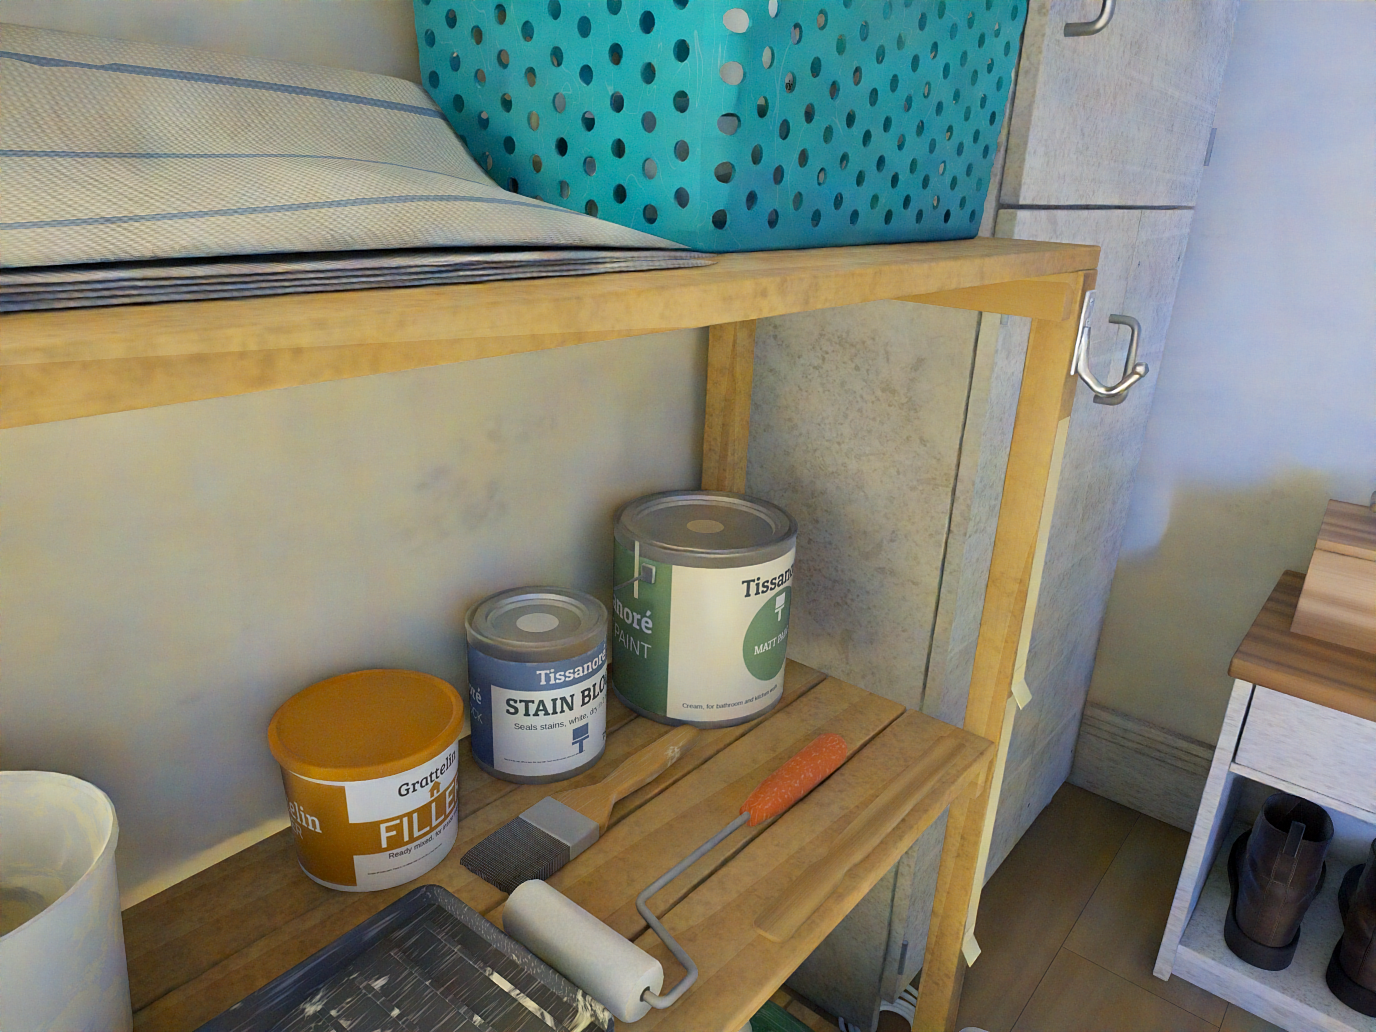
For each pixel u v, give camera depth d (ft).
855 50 1.606
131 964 1.759
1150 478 4.601
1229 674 3.430
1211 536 4.489
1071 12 2.452
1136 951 4.066
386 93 1.543
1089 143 2.796
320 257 0.939
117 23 1.561
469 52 1.687
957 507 2.832
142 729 1.897
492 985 1.607
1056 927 4.177
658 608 2.489
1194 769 4.747
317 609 2.141
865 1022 3.582
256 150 1.204
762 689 2.619
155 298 0.780
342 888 1.949
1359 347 3.948
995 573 2.472
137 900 1.982
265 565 2.014
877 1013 3.581
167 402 0.677
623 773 2.311
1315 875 3.621
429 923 1.724
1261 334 4.160
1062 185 2.713
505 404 2.418
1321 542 3.498
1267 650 3.476
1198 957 3.801
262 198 0.987
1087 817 4.918
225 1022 1.481
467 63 1.699
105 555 1.758
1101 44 2.670
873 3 1.603
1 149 0.992
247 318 0.734
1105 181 2.991
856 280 1.379
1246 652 3.453
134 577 1.809
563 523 2.699
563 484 2.658
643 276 1.145
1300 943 3.873
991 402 2.713
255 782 2.130
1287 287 4.058
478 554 2.477
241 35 1.712
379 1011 1.571
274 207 0.964
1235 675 3.416
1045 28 2.364
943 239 2.111
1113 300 3.382
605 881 2.019
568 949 1.720
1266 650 3.475
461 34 1.686
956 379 2.729
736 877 2.046
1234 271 4.168
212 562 1.922
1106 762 5.033
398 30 1.941
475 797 2.265
